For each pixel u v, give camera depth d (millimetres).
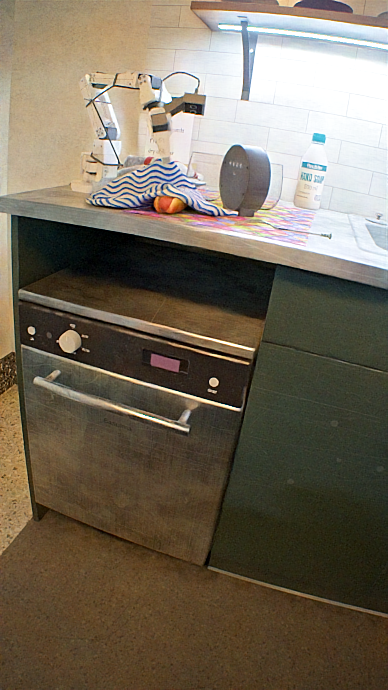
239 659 854
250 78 1061
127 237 1303
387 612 963
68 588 973
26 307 839
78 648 834
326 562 870
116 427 885
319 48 979
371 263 594
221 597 1007
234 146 770
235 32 1020
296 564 899
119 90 1194
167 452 867
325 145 1073
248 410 784
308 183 1038
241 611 973
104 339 806
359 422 723
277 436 786
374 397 697
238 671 827
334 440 751
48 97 1267
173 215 713
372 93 982
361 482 766
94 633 874
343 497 791
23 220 805
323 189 1119
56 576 999
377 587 856
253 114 1100
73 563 1045
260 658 859
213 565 1078
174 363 776
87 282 919
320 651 880
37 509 1126
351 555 842
